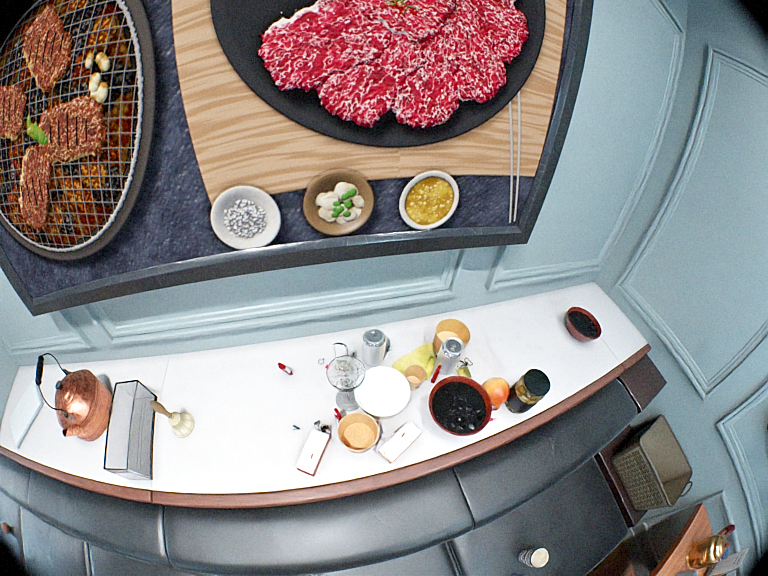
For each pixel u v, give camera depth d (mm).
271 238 506
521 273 937
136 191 333
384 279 774
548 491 801
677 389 712
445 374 769
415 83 370
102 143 243
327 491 511
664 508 580
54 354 508
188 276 478
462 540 686
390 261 733
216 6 186
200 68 250
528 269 940
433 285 842
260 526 448
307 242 533
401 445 582
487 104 421
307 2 231
